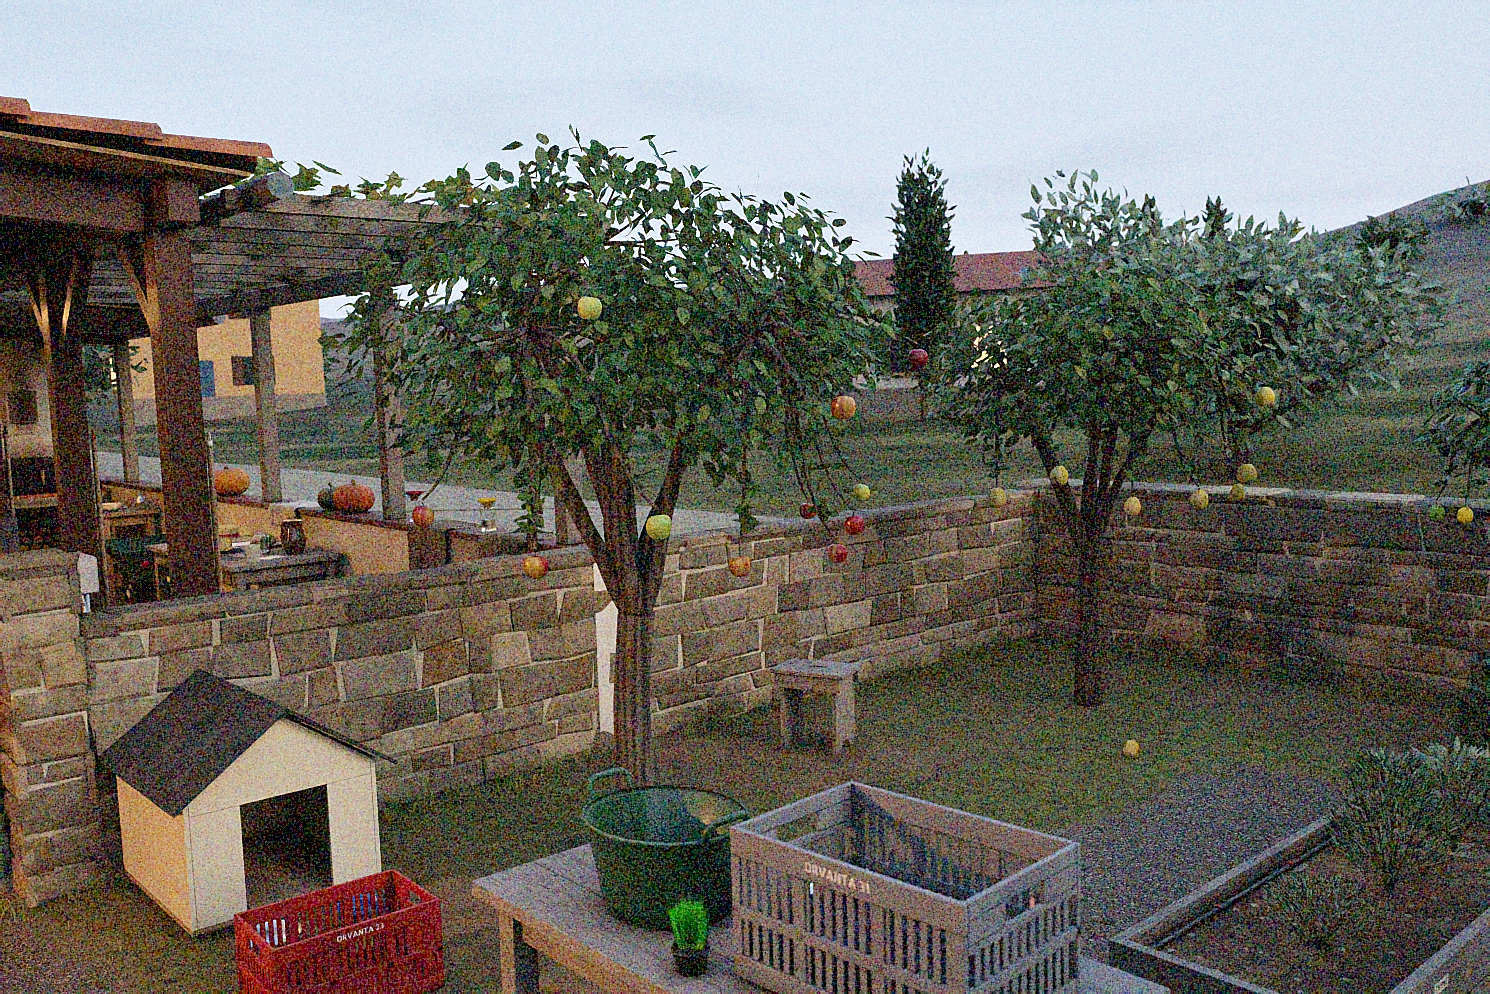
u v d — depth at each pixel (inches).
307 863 182.66
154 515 438.30
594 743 240.04
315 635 201.72
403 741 213.23
